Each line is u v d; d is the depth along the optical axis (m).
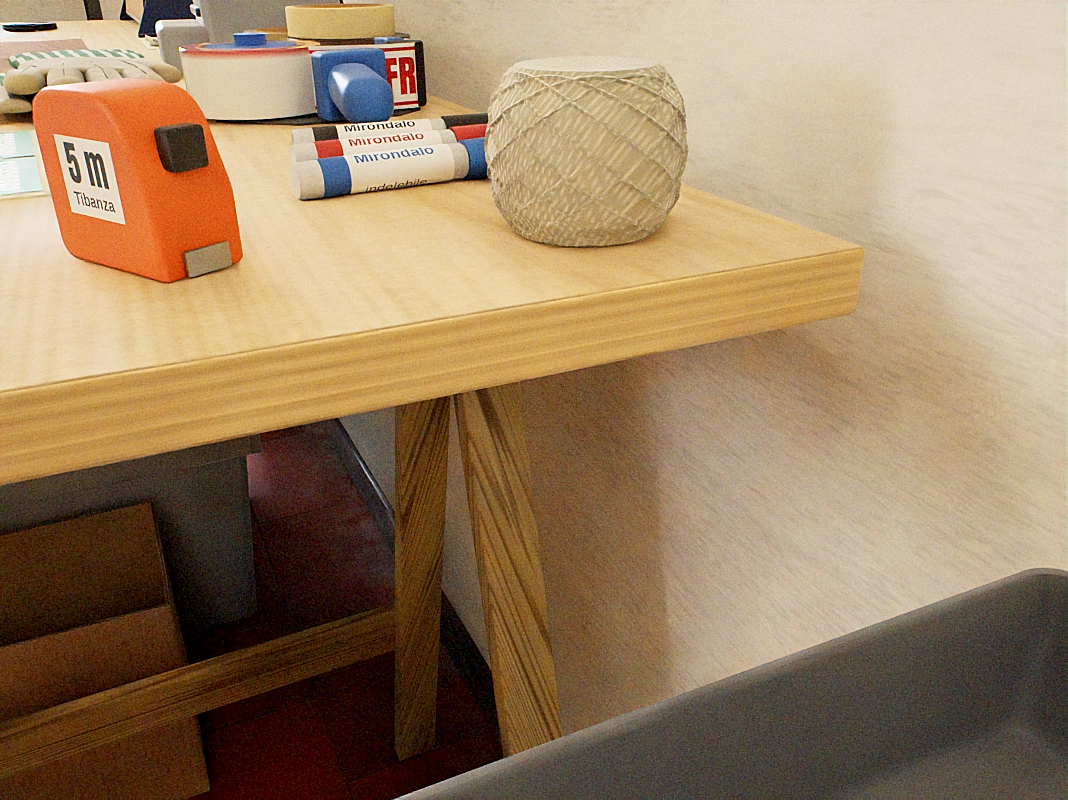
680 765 0.162
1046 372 0.352
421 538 0.879
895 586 0.450
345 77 0.608
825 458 0.479
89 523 1.109
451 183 0.503
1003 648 0.193
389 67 0.712
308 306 0.326
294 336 0.300
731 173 0.505
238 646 1.287
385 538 1.510
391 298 0.333
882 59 0.395
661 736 0.157
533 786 0.148
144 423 0.285
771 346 0.502
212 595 1.297
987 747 0.200
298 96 0.695
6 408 0.267
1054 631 0.193
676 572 0.649
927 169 0.385
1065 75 0.324
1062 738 0.197
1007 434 0.374
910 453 0.424
